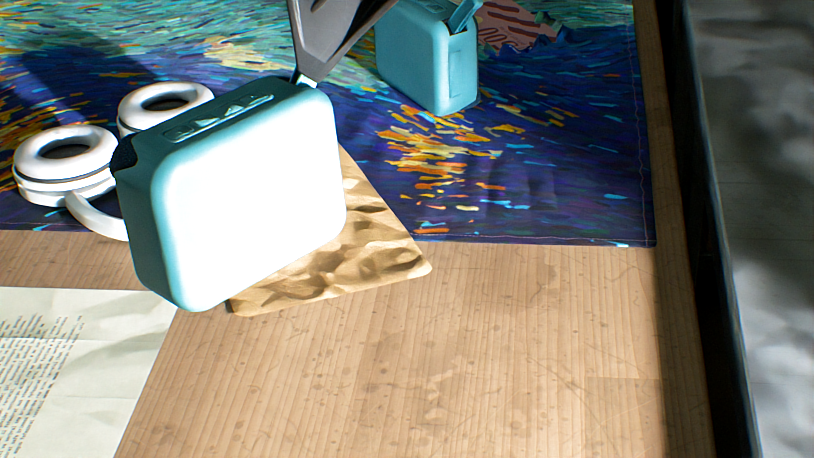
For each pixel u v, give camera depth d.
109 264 0.866
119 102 1.060
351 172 0.939
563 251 0.863
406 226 0.891
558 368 0.761
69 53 1.141
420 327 0.798
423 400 0.740
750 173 0.899
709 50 1.064
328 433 0.720
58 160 0.914
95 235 0.896
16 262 0.871
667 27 2.445
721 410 2.119
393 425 0.723
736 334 0.763
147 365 0.774
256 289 0.831
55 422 0.734
